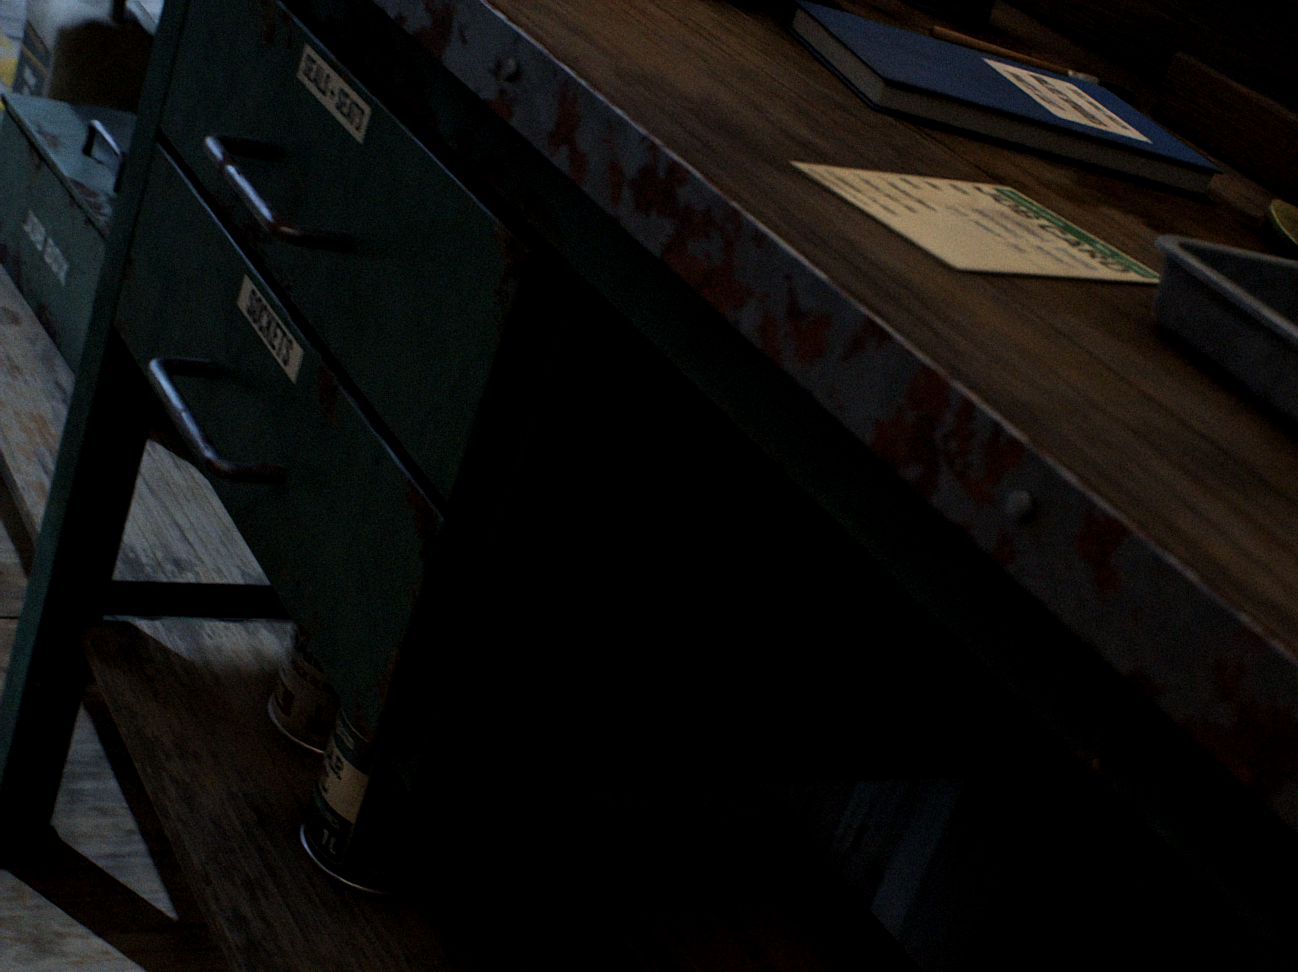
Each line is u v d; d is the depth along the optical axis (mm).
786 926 1500
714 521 1126
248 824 1474
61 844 1739
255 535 1266
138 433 1572
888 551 777
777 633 1195
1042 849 1544
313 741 1576
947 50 1164
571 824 1609
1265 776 570
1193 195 1108
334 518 1172
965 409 680
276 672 1666
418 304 1099
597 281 961
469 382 1047
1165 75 1433
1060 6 1523
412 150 1115
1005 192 958
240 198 1316
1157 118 1303
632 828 1632
